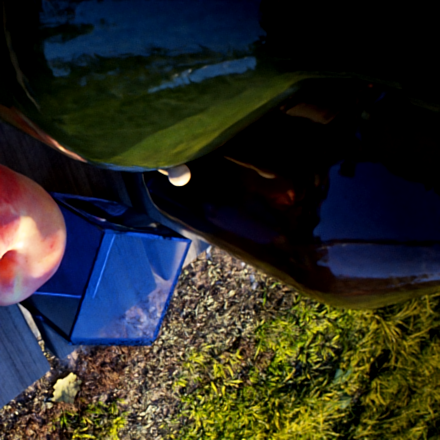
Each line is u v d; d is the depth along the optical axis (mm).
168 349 1627
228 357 1744
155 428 1721
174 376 1673
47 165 522
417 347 2194
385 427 2298
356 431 2152
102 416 1607
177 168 438
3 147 497
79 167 537
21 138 502
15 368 587
